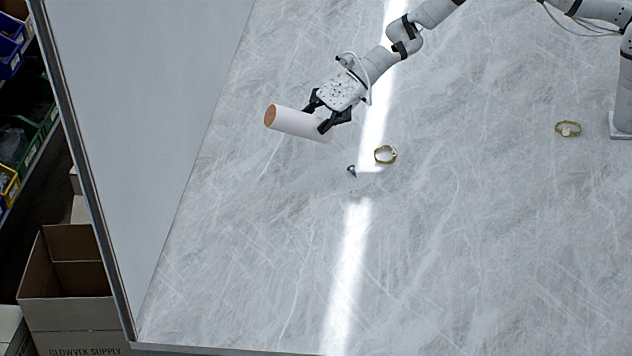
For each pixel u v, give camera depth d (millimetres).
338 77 2787
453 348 2315
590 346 2292
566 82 3024
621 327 2325
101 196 2194
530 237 2559
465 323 2367
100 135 2173
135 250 2421
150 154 2497
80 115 2063
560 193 2670
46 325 2906
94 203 2121
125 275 2361
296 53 3239
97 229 2170
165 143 2608
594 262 2480
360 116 2974
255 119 3000
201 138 2929
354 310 2421
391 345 2335
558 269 2472
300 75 3148
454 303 2415
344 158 2839
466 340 2330
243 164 2851
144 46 2421
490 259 2513
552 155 2785
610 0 2654
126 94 2316
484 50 3177
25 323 2983
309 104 2791
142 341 2397
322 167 2817
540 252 2518
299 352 2339
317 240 2606
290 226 2651
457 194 2696
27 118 3402
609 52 3121
